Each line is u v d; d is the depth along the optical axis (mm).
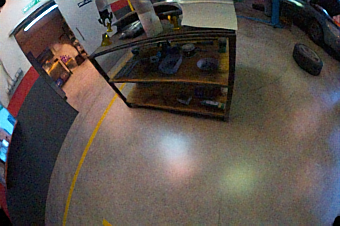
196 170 884
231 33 429
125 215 759
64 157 1351
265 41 1577
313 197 280
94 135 1411
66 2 947
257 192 619
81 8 1296
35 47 2013
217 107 985
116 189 932
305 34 1471
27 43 1570
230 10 448
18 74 625
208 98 1096
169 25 645
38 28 1709
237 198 653
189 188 813
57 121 1459
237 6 3386
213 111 1007
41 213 597
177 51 1018
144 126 1270
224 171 812
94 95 1987
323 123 574
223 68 770
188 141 1047
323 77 787
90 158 1216
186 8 515
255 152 806
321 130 561
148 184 909
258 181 667
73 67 3992
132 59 1233
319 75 841
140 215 746
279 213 415
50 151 1286
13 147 548
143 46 1368
